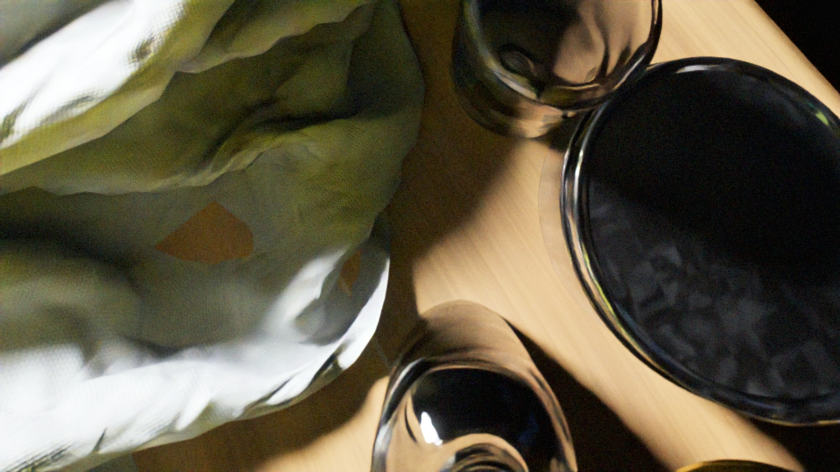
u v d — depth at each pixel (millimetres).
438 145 195
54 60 133
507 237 187
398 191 190
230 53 160
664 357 134
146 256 181
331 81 179
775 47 213
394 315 178
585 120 159
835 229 146
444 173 192
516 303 181
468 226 187
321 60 179
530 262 185
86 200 172
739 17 215
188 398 152
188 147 172
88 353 155
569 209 146
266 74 185
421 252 184
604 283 138
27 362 152
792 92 156
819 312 140
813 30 570
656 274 140
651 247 142
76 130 129
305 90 179
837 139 153
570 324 180
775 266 142
